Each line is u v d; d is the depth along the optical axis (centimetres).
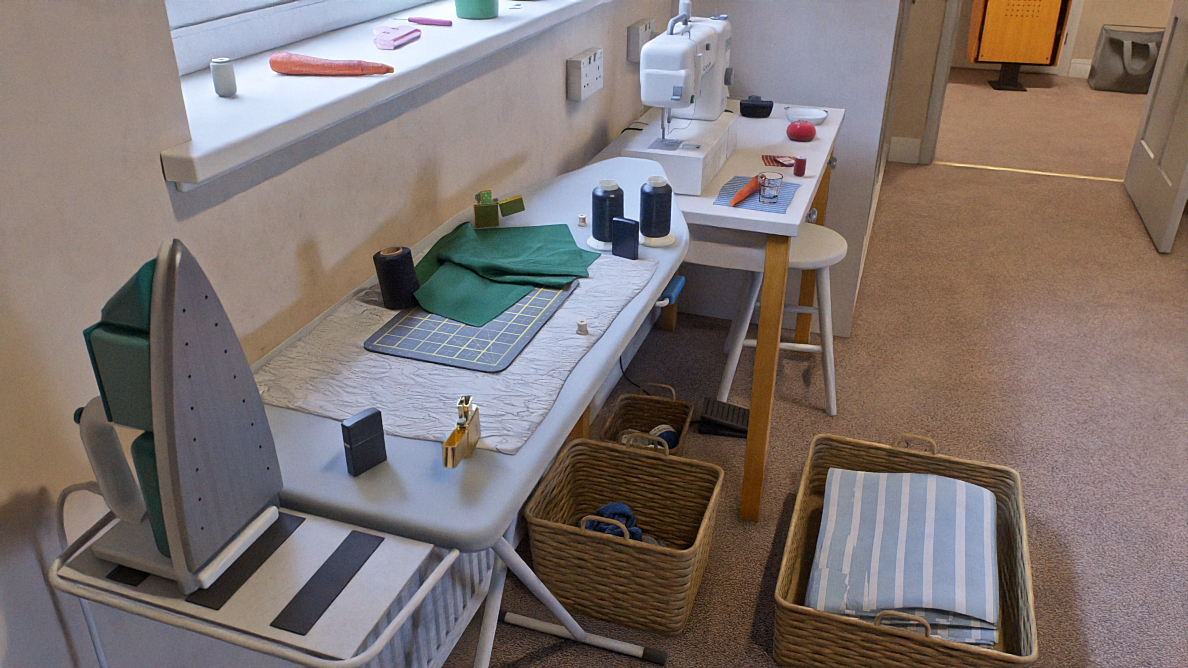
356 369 102.9
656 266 128.3
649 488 204.0
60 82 81.0
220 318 70.2
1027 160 470.4
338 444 90.1
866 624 166.0
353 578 76.1
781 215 183.6
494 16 166.3
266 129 101.8
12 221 78.7
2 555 83.0
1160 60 405.0
